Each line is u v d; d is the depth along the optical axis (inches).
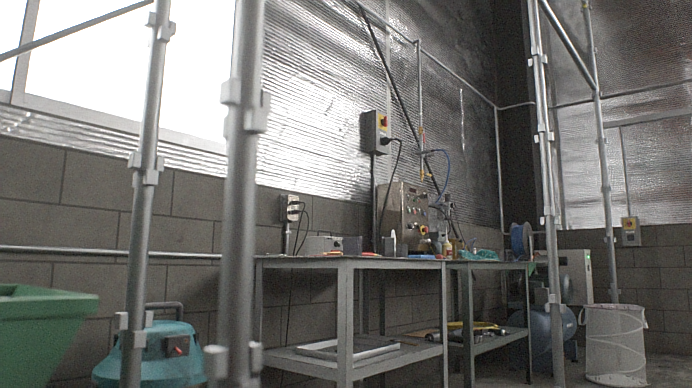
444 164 146.65
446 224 135.00
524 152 186.16
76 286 57.65
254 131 27.75
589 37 151.58
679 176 154.21
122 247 63.03
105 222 61.53
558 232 179.16
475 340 92.34
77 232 58.49
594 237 170.09
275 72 90.61
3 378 25.01
